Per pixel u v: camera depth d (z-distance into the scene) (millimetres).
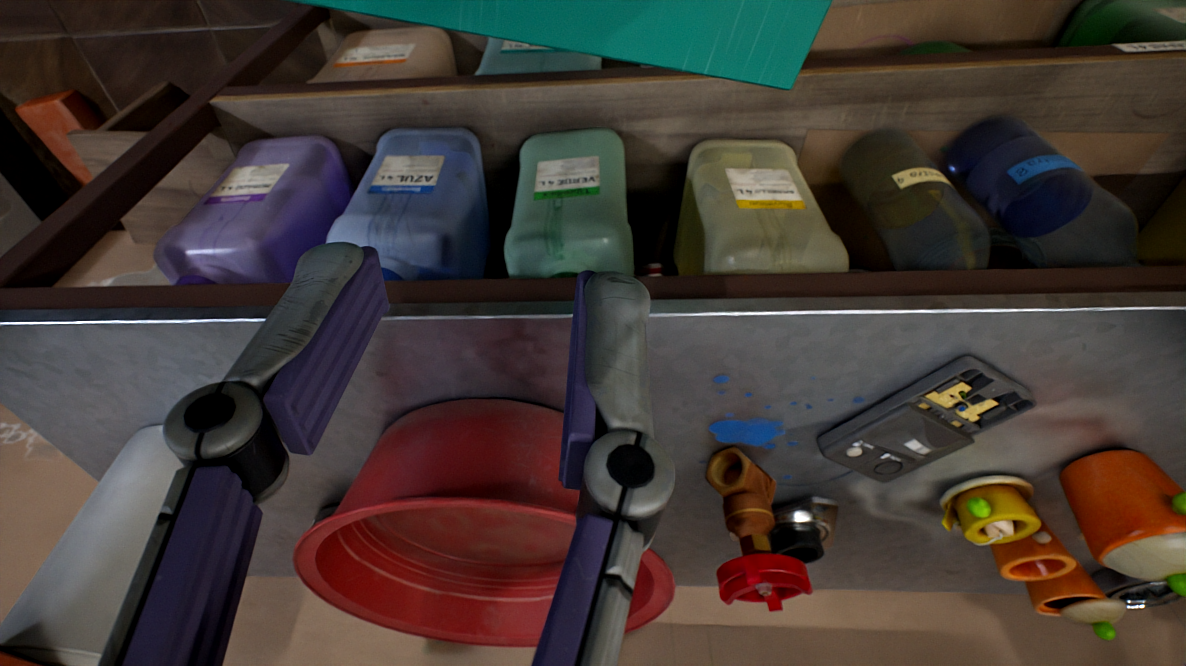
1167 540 378
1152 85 599
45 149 1288
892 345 363
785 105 632
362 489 381
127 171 547
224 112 668
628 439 76
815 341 364
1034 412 404
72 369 421
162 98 1141
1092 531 412
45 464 858
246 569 74
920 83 608
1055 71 593
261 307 382
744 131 655
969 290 358
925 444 395
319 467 506
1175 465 442
